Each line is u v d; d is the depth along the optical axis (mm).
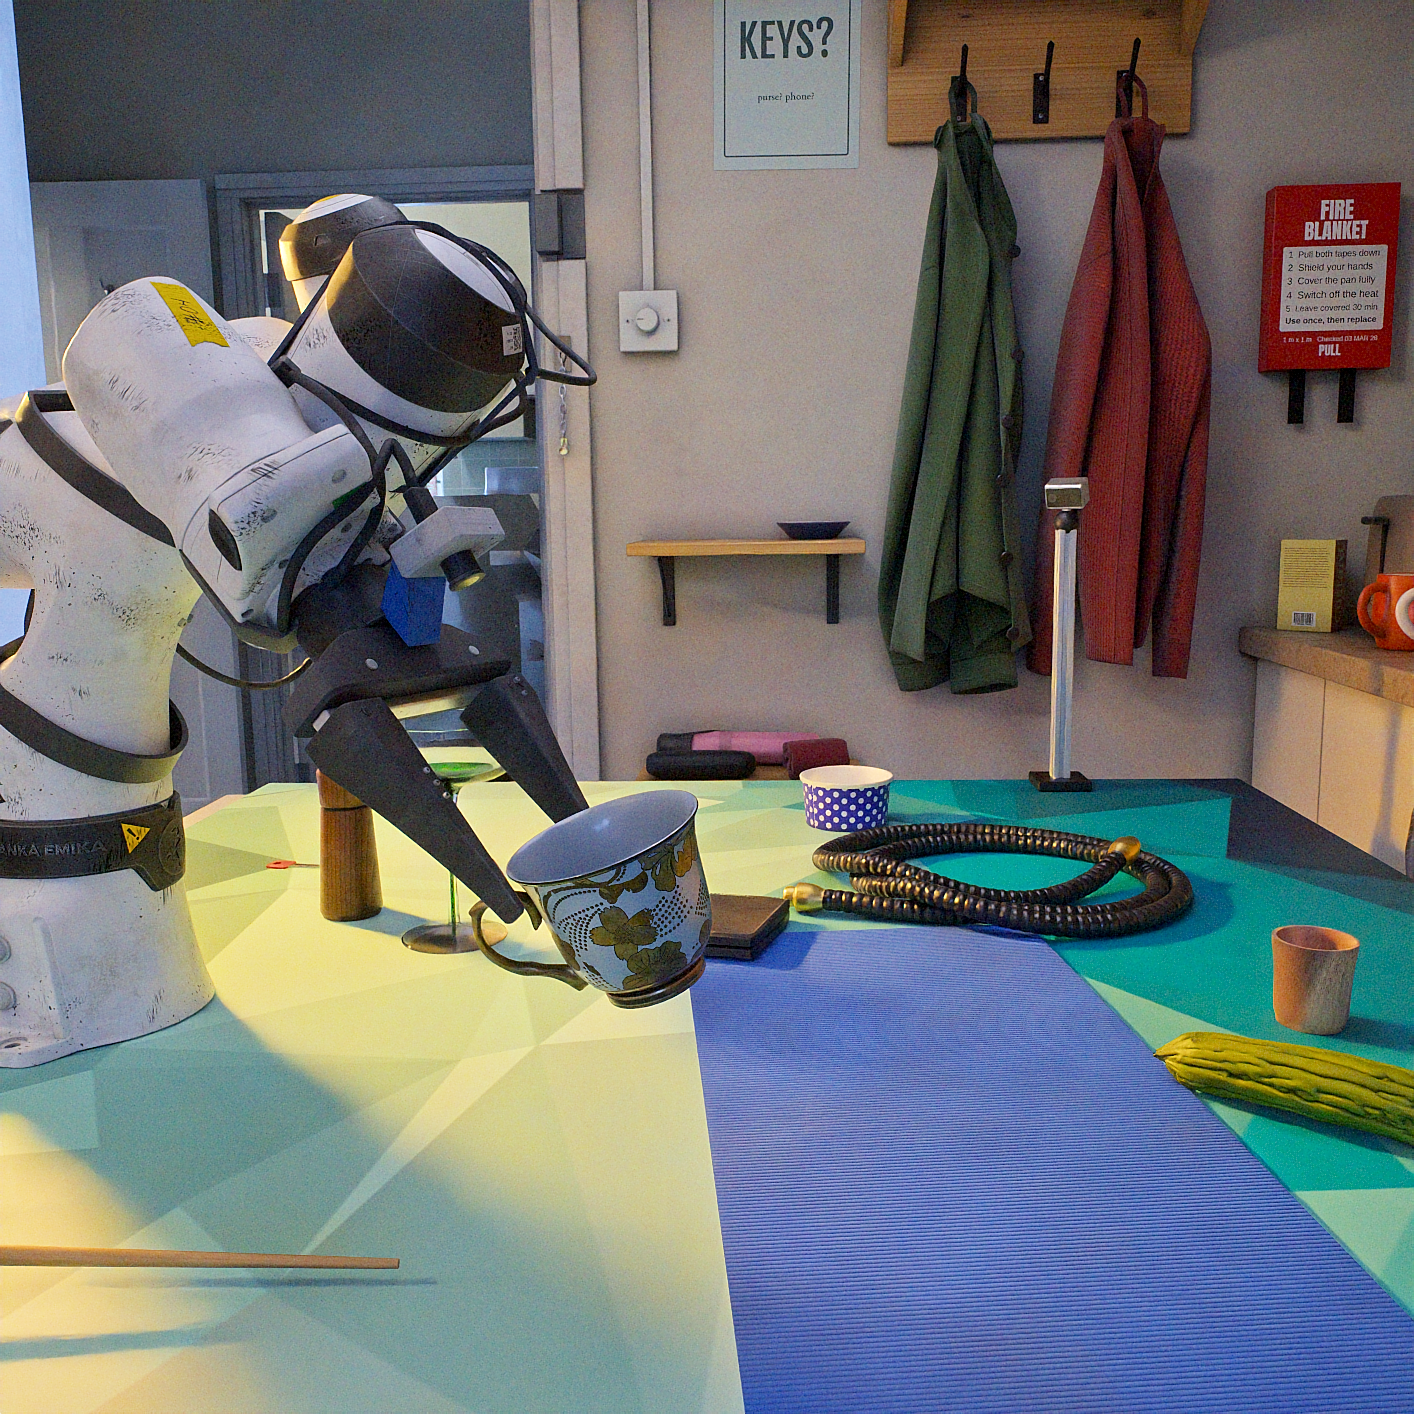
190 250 3597
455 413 649
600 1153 651
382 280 607
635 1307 524
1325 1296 520
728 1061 749
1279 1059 669
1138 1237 564
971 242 1738
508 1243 572
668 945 524
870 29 1825
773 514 1934
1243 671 1926
